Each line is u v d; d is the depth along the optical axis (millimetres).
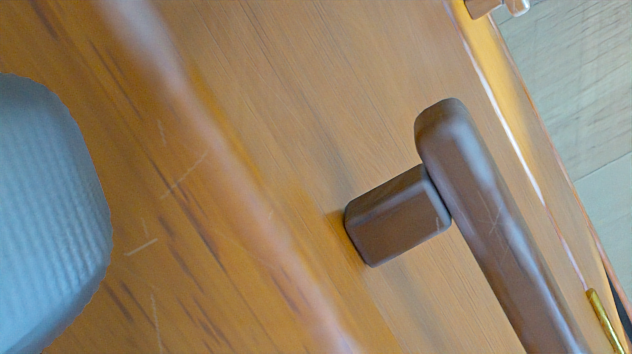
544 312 257
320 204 237
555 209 673
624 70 1045
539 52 1028
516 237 249
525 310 256
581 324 566
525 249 251
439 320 293
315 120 260
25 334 86
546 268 259
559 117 1057
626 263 1131
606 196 1097
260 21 250
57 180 89
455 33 567
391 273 267
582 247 734
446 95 457
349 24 337
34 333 87
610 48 1035
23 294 86
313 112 261
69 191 90
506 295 254
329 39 305
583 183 1088
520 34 1019
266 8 259
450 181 241
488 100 582
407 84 386
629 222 1112
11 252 85
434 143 237
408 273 283
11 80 90
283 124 235
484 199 243
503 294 254
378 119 322
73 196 90
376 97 331
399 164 324
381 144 313
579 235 748
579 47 1031
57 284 88
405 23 434
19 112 87
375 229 245
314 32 293
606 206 1102
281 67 251
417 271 292
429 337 276
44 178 88
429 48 466
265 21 254
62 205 89
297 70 262
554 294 258
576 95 1050
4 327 85
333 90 287
